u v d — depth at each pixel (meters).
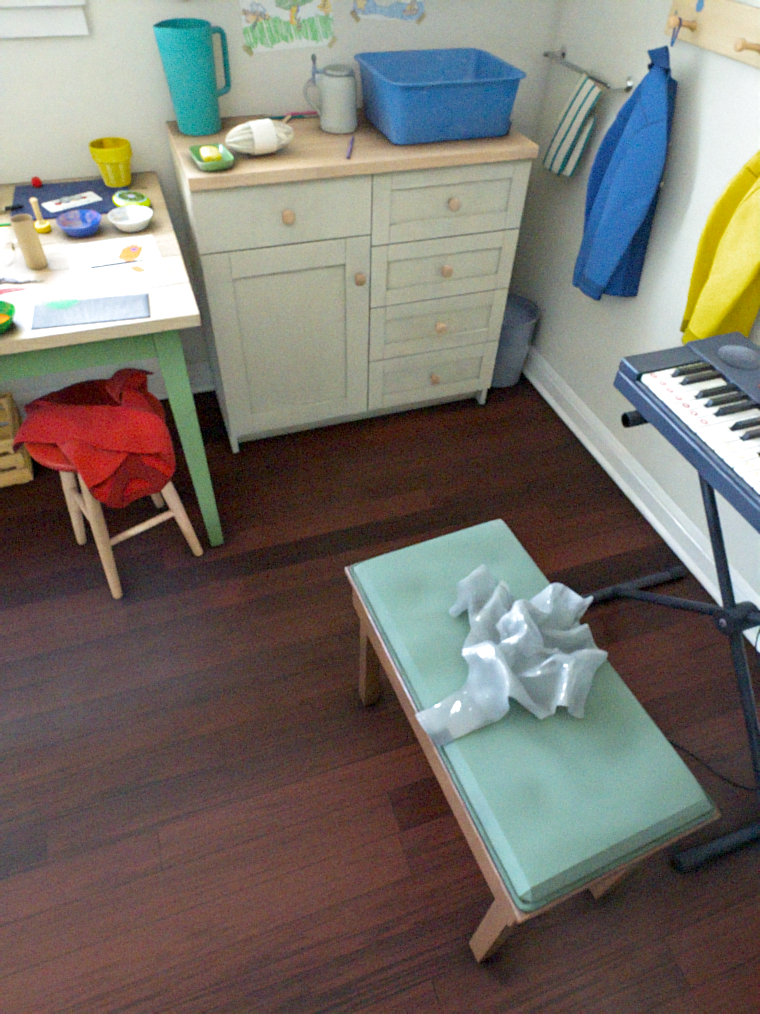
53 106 1.651
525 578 1.167
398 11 1.755
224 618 1.687
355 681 1.575
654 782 0.923
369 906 1.249
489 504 2.001
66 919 1.219
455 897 1.264
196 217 1.564
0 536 1.853
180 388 1.464
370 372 2.058
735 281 1.357
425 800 1.388
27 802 1.360
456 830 1.348
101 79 1.646
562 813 0.890
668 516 1.903
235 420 2.014
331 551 1.853
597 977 1.182
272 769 1.423
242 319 1.796
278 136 1.569
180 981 1.160
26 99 1.624
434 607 1.118
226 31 1.663
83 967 1.169
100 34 1.584
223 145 1.571
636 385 1.245
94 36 1.583
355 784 1.406
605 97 1.789
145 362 2.219
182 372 1.438
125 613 1.688
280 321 1.839
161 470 1.459
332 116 1.693
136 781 1.396
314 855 1.307
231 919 1.227
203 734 1.472
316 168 1.558
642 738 0.967
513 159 1.707
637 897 1.273
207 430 2.200
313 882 1.274
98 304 1.314
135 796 1.375
